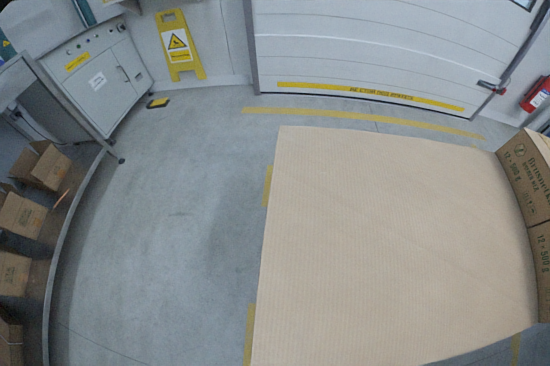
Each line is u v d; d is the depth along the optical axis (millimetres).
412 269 346
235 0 784
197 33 986
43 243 581
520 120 1264
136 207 894
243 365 563
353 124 1182
